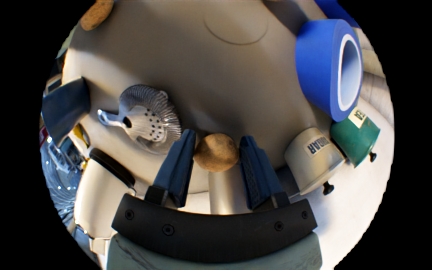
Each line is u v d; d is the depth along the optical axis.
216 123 0.111
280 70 0.074
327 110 0.057
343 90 0.052
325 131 0.129
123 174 0.169
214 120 0.109
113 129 0.107
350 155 0.066
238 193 0.121
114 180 0.142
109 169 0.141
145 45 0.053
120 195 0.147
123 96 0.075
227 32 0.055
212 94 0.091
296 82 0.080
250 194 0.067
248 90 0.089
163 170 0.054
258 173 0.062
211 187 0.146
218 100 0.095
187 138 0.087
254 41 0.059
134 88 0.072
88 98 0.060
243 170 0.091
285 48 0.059
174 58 0.067
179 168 0.059
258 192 0.052
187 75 0.078
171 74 0.076
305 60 0.052
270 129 0.120
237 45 0.063
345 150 0.081
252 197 0.063
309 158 0.096
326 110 0.059
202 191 0.243
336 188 0.087
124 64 0.059
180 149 0.073
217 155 0.089
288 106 0.099
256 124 0.114
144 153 0.141
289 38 0.051
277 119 0.110
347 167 0.087
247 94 0.092
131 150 0.137
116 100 0.081
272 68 0.074
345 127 0.078
